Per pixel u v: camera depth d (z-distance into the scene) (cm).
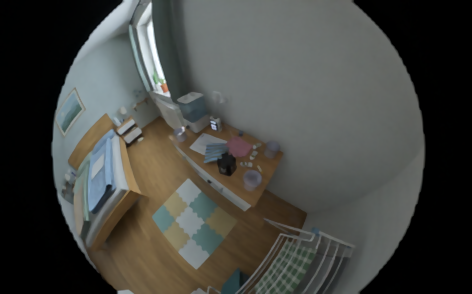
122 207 66.3
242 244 83.4
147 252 59.3
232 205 111.9
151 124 217.7
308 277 17.2
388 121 12.2
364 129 23.1
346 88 21.1
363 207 30.2
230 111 68.5
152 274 40.1
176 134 67.7
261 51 31.3
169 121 162.4
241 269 64.4
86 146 70.9
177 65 51.4
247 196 46.1
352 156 32.9
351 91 20.3
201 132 74.4
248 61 37.7
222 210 106.9
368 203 27.6
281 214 103.5
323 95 29.2
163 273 46.9
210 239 85.0
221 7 19.6
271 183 101.1
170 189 119.4
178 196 113.7
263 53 31.6
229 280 47.1
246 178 52.0
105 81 70.4
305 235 71.6
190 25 31.8
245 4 16.2
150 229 80.7
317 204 74.3
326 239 44.5
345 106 25.2
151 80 122.2
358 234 22.1
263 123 58.6
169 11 18.5
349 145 31.8
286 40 23.0
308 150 50.2
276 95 42.4
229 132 74.4
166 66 51.5
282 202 112.8
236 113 66.4
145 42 69.6
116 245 43.9
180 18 28.1
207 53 44.2
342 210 48.5
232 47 35.7
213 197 117.3
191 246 77.3
